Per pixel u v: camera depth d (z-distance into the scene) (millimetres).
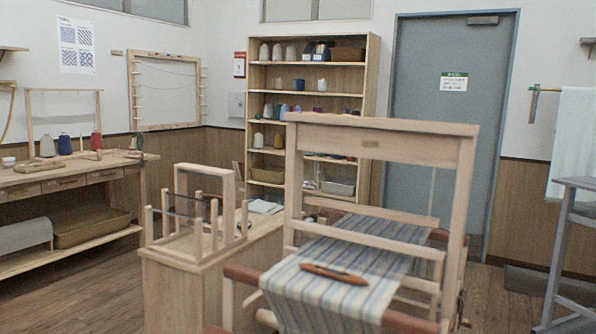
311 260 1523
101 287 2702
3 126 2720
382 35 3447
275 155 4126
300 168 1809
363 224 1957
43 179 2449
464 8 3119
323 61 3444
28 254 2677
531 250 3165
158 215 4063
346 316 1250
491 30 3113
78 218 3160
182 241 1824
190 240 1840
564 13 2827
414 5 3287
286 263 1488
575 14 2799
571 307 2192
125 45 3479
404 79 3483
